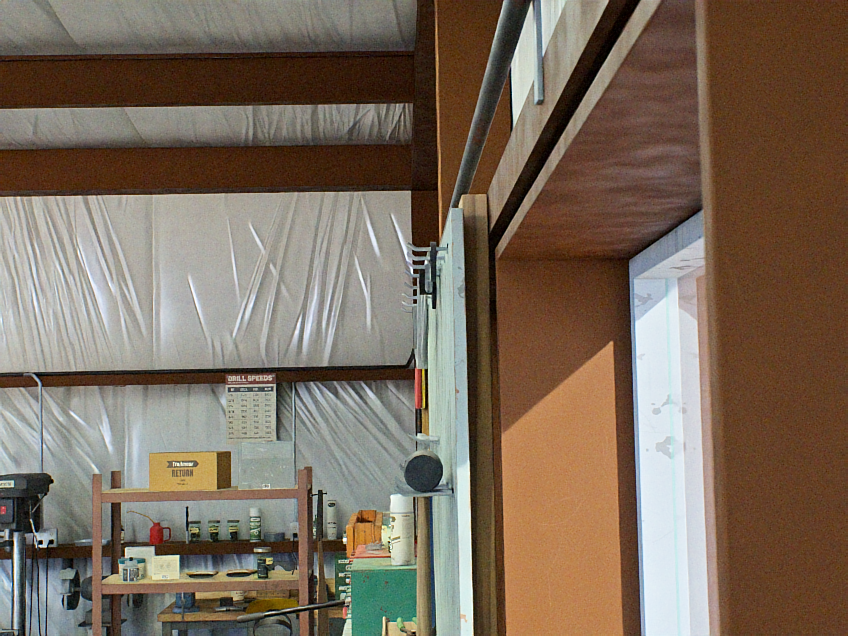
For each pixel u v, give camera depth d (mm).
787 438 601
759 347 604
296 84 6671
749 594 595
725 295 606
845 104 614
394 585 3734
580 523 1808
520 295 1832
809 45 616
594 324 1831
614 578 1804
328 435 8178
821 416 602
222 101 6582
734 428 601
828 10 618
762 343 604
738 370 603
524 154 1414
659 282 1805
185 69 6663
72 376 7969
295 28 6161
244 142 7939
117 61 6658
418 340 2551
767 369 603
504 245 1701
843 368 604
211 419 8170
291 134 7694
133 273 8230
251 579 5629
